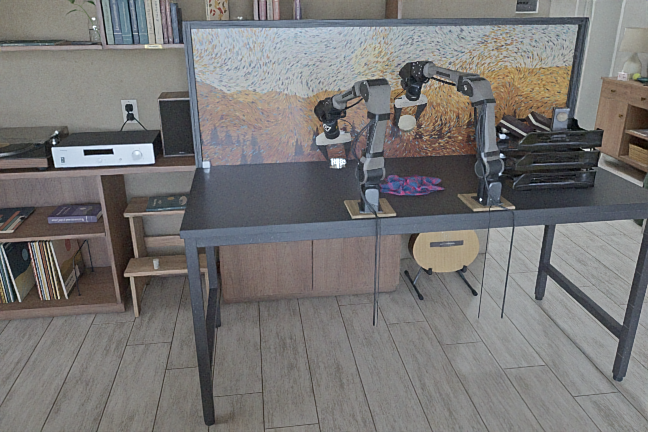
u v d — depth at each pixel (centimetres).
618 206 194.1
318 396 218.8
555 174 207.3
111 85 273.7
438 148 252.8
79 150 241.6
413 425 203.8
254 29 222.2
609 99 493.2
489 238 360.9
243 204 195.0
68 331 262.0
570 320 269.4
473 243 290.3
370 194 182.1
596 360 239.8
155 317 273.2
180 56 273.3
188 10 266.1
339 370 234.0
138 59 271.0
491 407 212.6
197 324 187.6
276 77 230.4
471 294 293.2
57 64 266.7
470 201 193.9
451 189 209.3
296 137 241.1
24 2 255.1
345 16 277.3
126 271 265.7
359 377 229.7
